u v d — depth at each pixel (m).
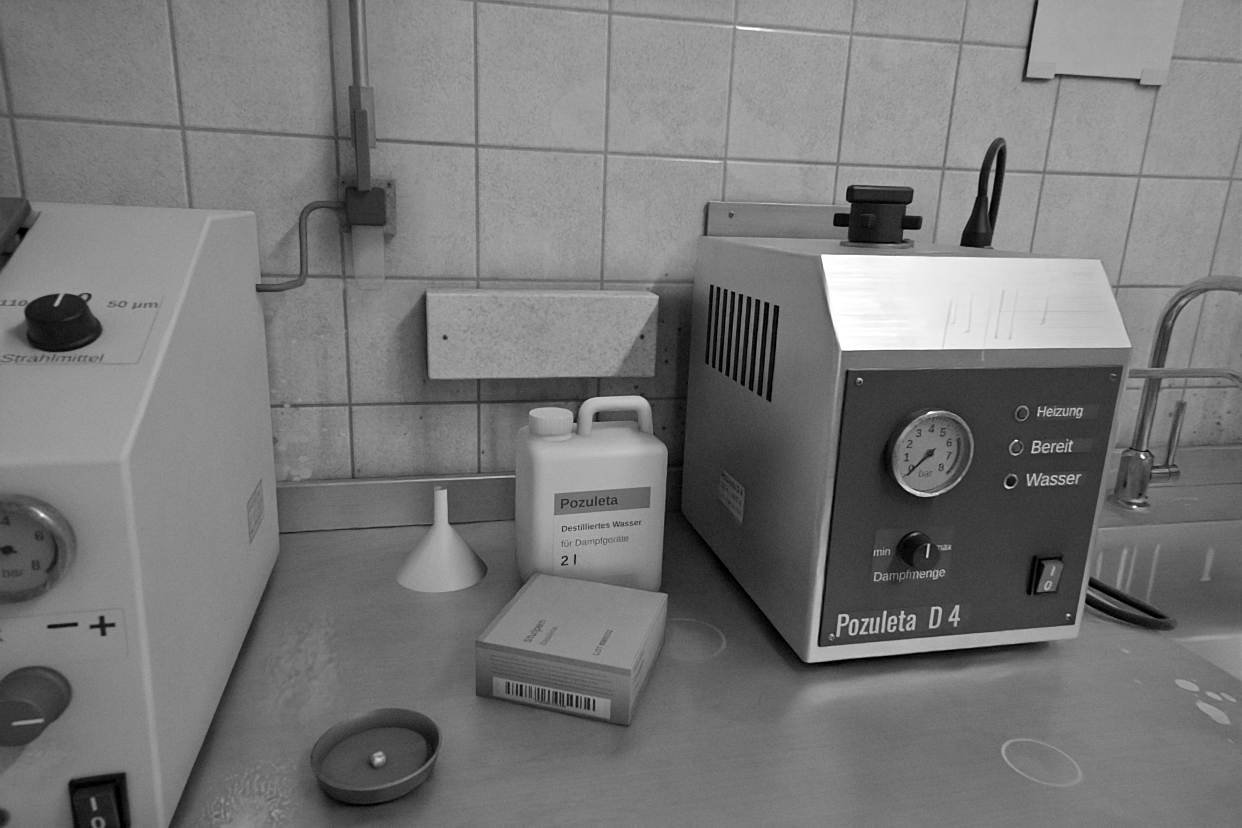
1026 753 0.631
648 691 0.687
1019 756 0.627
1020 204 1.112
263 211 0.900
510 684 0.661
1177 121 1.136
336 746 0.598
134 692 0.482
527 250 0.976
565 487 0.787
